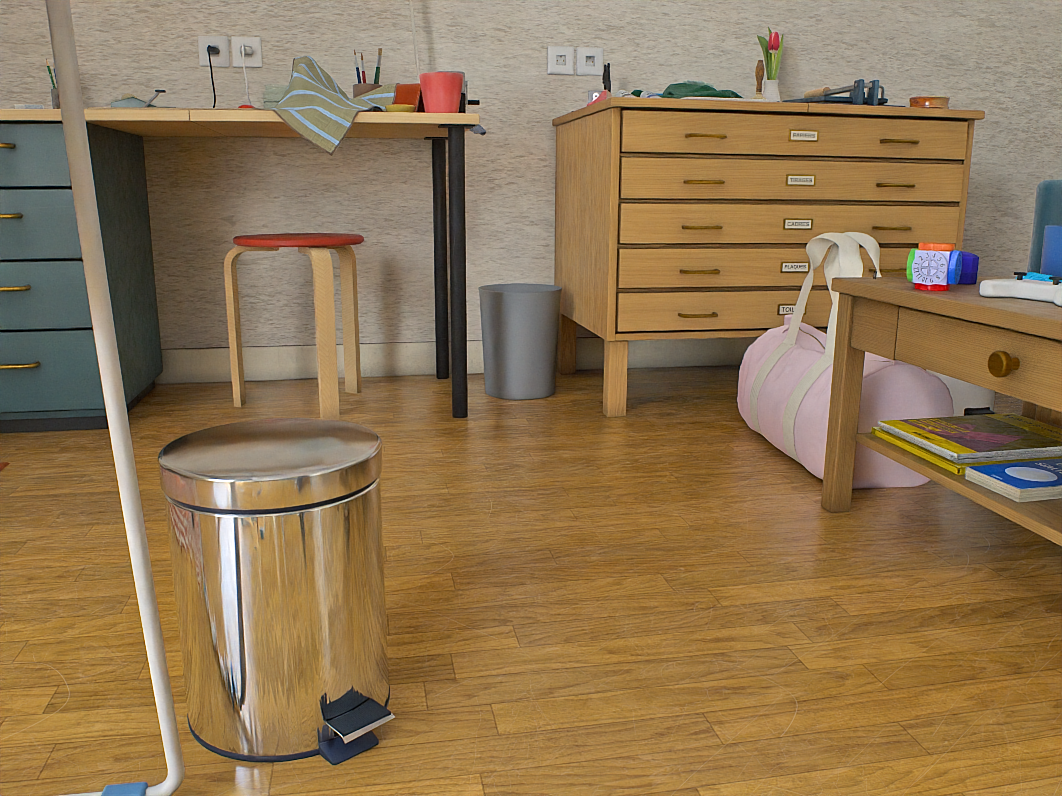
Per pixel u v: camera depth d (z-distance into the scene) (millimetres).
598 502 1631
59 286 1975
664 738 921
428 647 1106
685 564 1359
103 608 1199
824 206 2206
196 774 856
